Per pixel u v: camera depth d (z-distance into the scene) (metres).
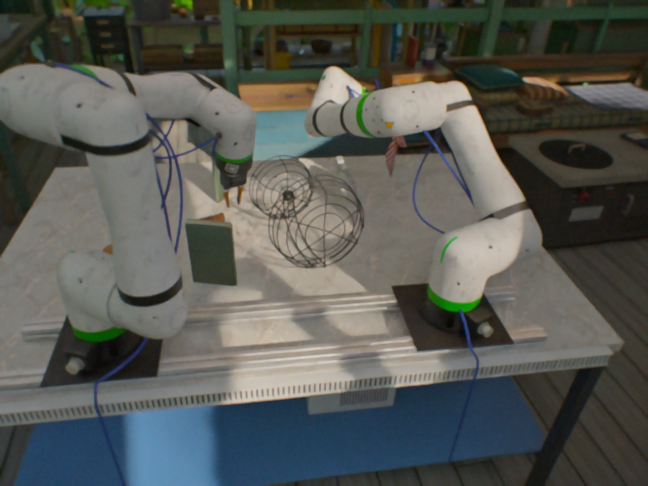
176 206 1.841
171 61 5.238
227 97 1.199
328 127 1.578
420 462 1.639
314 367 1.244
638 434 2.017
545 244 2.994
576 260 2.968
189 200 1.879
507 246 1.220
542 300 1.474
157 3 4.876
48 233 1.678
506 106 3.888
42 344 1.279
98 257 1.091
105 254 1.113
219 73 5.686
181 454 1.638
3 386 1.129
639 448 1.966
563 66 4.256
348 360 1.246
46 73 0.825
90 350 1.119
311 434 1.712
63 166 3.744
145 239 0.911
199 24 4.947
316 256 1.591
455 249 1.179
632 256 3.018
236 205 1.859
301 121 3.404
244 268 1.556
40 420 1.149
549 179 2.898
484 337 1.280
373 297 1.404
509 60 4.089
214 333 1.328
